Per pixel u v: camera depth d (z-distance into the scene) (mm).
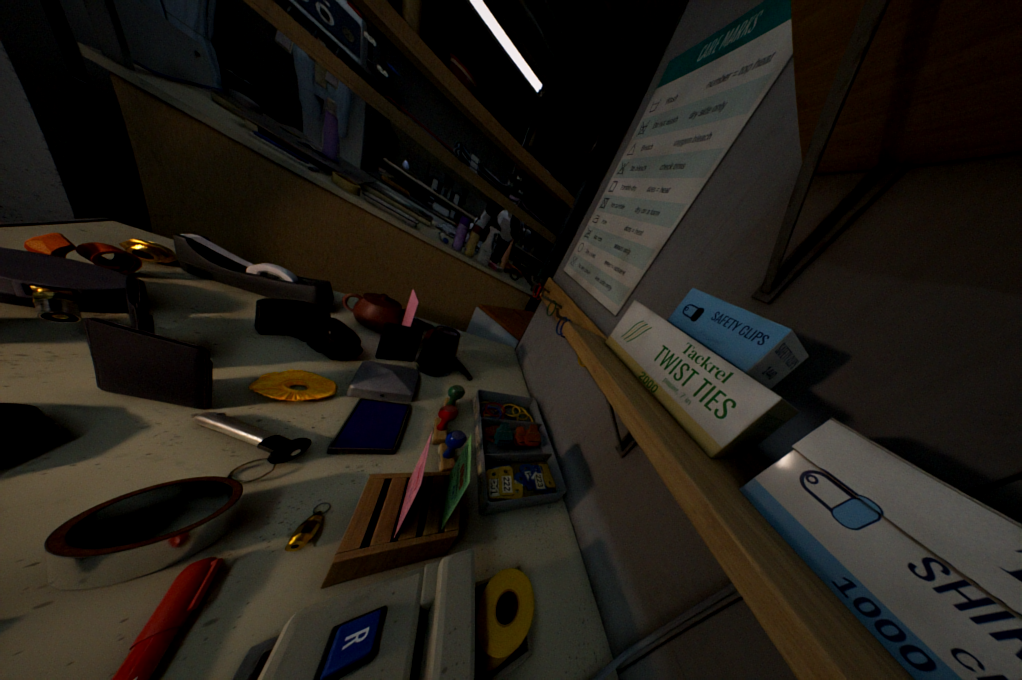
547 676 307
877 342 237
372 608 202
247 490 297
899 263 241
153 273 454
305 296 534
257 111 1398
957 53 191
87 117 1153
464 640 207
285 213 1330
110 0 1015
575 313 634
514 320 1573
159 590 238
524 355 881
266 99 2681
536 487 475
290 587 261
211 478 261
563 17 2089
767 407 167
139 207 1338
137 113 1105
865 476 131
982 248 215
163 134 1137
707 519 130
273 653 175
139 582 238
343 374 468
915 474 121
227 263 499
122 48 1045
